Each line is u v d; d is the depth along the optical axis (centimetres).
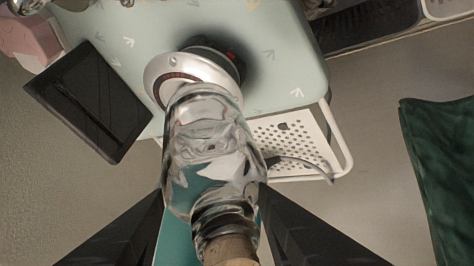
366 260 5.9
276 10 24.4
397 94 69.2
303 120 36.1
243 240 7.7
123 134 35.7
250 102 33.3
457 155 43.6
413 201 48.8
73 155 43.5
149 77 25.7
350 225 51.1
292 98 31.1
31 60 33.1
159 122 41.4
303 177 45.4
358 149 62.8
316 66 27.4
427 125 47.0
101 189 46.1
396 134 60.7
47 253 38.4
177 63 23.6
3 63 38.4
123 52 33.1
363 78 80.3
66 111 30.1
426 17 83.0
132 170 51.4
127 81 36.7
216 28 27.3
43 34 31.1
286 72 28.8
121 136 35.4
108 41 32.5
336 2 100.3
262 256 55.2
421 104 51.6
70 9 28.7
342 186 57.9
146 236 8.1
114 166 48.7
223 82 23.9
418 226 45.6
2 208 35.4
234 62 27.9
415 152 47.2
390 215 49.0
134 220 7.7
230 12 25.7
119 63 34.7
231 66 26.7
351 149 63.7
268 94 31.6
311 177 44.7
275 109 33.2
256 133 40.5
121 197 48.6
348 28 102.0
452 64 67.6
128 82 36.8
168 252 33.6
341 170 41.3
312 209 57.4
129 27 30.2
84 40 33.5
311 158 41.2
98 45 33.4
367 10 96.2
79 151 44.4
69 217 41.4
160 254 33.8
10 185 36.5
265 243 56.9
